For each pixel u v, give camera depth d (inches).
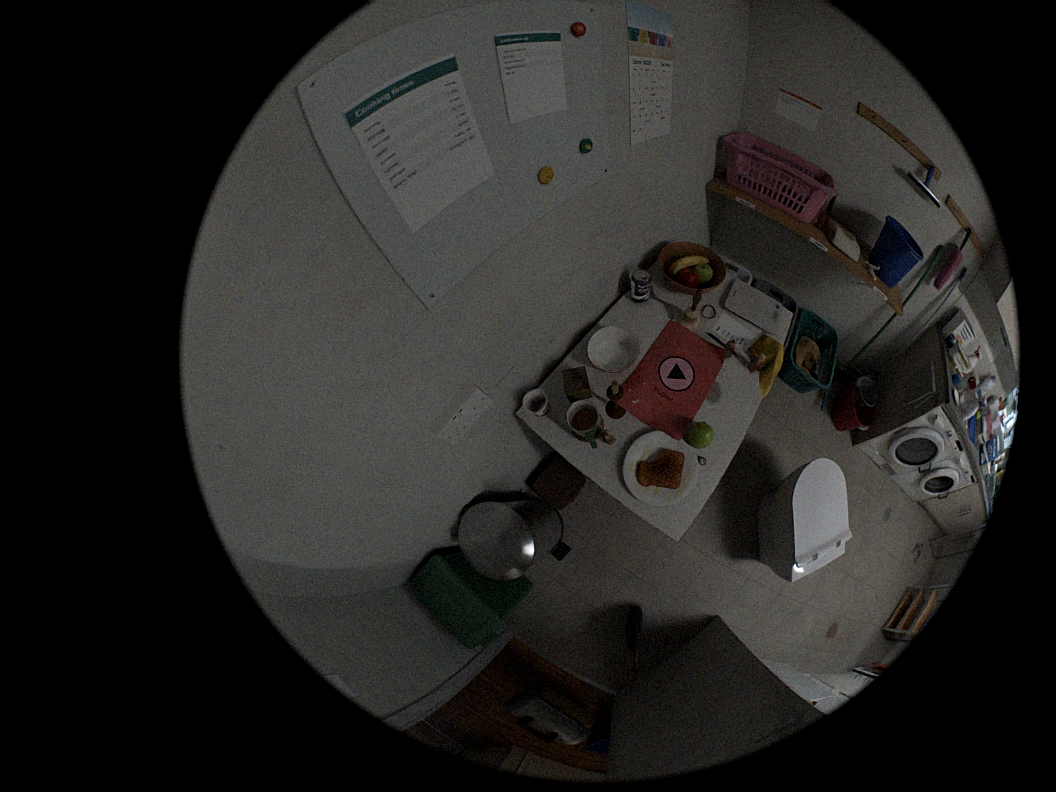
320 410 9.57
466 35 4.29
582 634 34.94
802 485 31.52
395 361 13.88
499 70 7.36
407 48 2.94
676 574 40.83
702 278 33.59
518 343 24.49
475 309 17.88
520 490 49.24
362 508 14.87
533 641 33.71
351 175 5.82
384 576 20.46
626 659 30.67
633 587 40.32
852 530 35.90
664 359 30.96
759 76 22.87
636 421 28.00
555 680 27.21
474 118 8.75
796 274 54.17
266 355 5.25
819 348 58.97
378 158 6.40
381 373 13.22
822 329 58.14
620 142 18.64
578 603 39.05
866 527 34.64
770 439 52.00
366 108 4.06
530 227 17.67
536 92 9.92
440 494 25.47
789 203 34.88
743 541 42.18
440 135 8.12
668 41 11.65
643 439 26.37
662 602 37.90
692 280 32.72
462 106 7.74
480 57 6.00
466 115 8.30
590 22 7.08
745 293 34.22
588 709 20.93
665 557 42.99
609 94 13.84
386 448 15.86
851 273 40.81
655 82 15.43
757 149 36.26
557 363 33.27
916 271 24.17
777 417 54.15
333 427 10.78
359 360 11.36
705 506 47.23
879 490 38.35
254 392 4.63
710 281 34.12
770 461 49.64
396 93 4.65
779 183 38.46
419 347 15.17
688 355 31.10
